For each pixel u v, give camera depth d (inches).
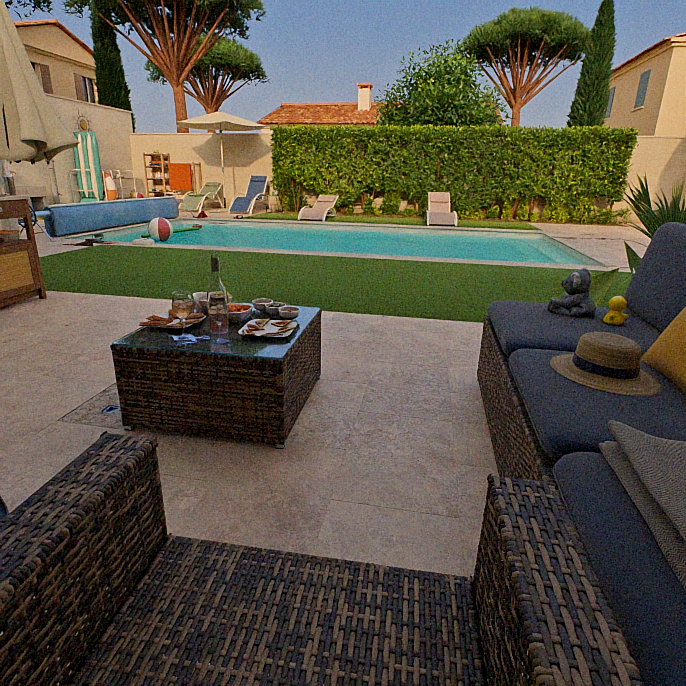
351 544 51.80
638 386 50.94
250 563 32.12
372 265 213.36
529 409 49.98
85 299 147.75
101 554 26.63
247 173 521.88
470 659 25.93
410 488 61.33
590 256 251.93
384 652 26.27
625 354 50.98
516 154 441.73
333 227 394.80
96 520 26.03
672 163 439.42
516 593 20.63
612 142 421.59
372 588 30.46
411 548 51.40
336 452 68.99
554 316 77.56
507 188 455.66
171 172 523.67
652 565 27.73
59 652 23.78
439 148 454.49
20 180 397.32
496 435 67.31
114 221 329.93
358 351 108.72
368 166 473.06
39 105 169.53
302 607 28.89
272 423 68.18
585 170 433.08
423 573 31.62
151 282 173.03
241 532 53.21
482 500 59.29
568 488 36.23
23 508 24.89
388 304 149.99
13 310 134.79
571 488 35.91
